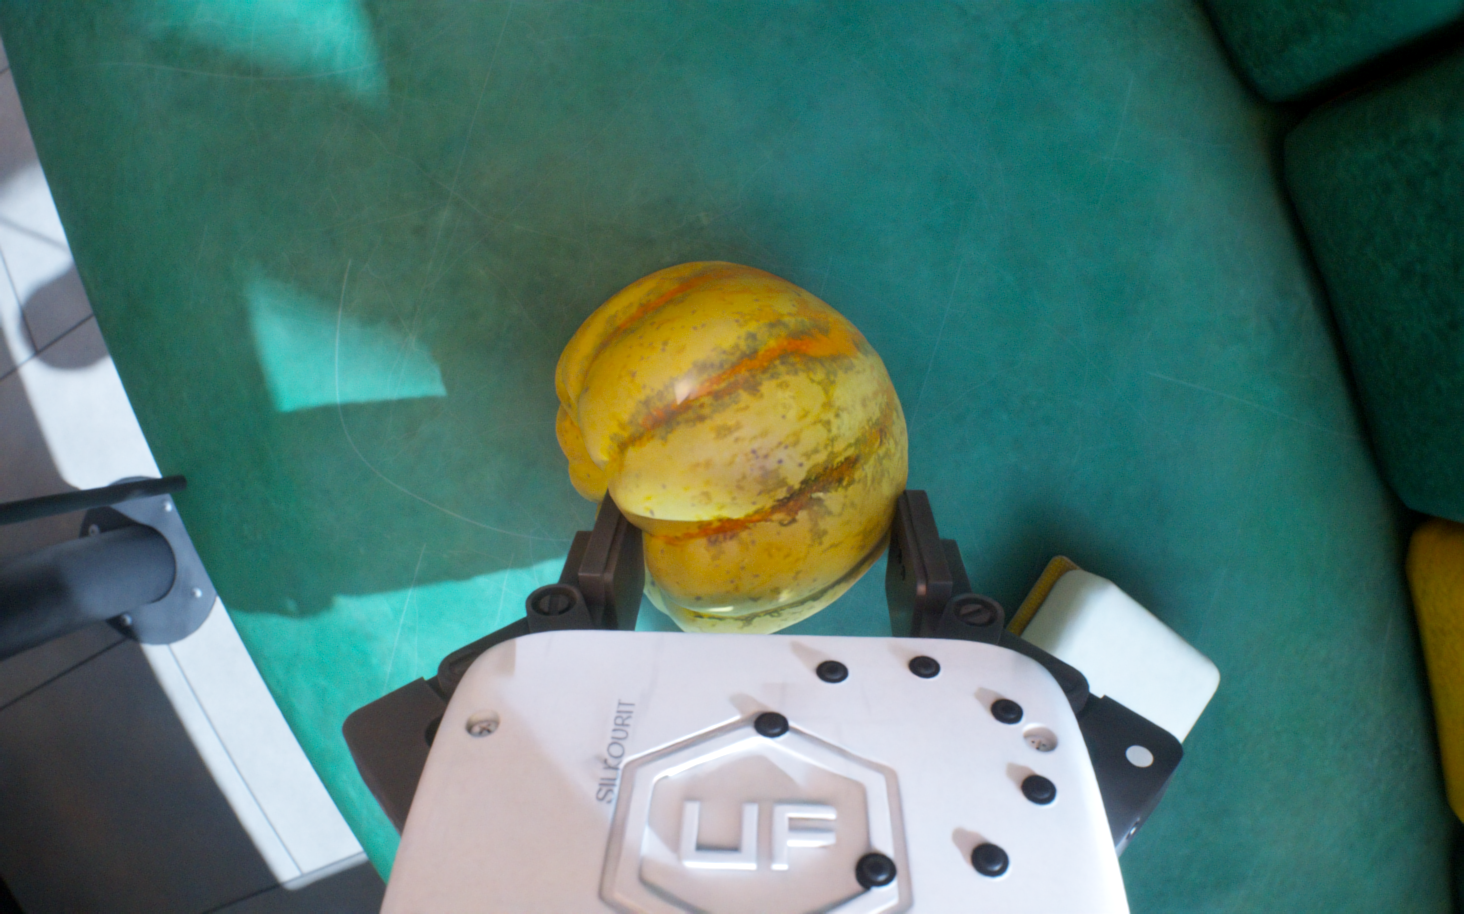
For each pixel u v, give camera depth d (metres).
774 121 0.250
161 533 0.690
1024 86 0.257
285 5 0.229
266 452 0.243
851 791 0.104
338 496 0.244
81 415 0.673
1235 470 0.276
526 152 0.242
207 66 0.228
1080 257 0.264
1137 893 0.287
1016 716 0.115
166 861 0.720
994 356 0.263
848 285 0.256
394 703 0.145
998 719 0.114
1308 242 0.273
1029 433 0.266
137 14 0.223
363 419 0.243
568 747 0.110
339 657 0.256
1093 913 0.088
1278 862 0.294
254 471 0.247
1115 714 0.142
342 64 0.233
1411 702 0.296
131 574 0.617
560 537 0.253
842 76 0.251
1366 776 0.296
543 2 0.239
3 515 0.154
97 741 0.703
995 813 0.100
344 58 0.233
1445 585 0.254
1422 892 0.308
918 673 0.123
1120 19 0.259
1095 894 0.090
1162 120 0.263
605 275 0.248
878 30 0.250
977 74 0.255
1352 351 0.262
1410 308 0.221
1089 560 0.272
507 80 0.240
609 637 0.130
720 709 0.116
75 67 0.232
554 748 0.110
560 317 0.248
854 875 0.093
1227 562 0.279
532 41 0.239
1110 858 0.095
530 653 0.127
